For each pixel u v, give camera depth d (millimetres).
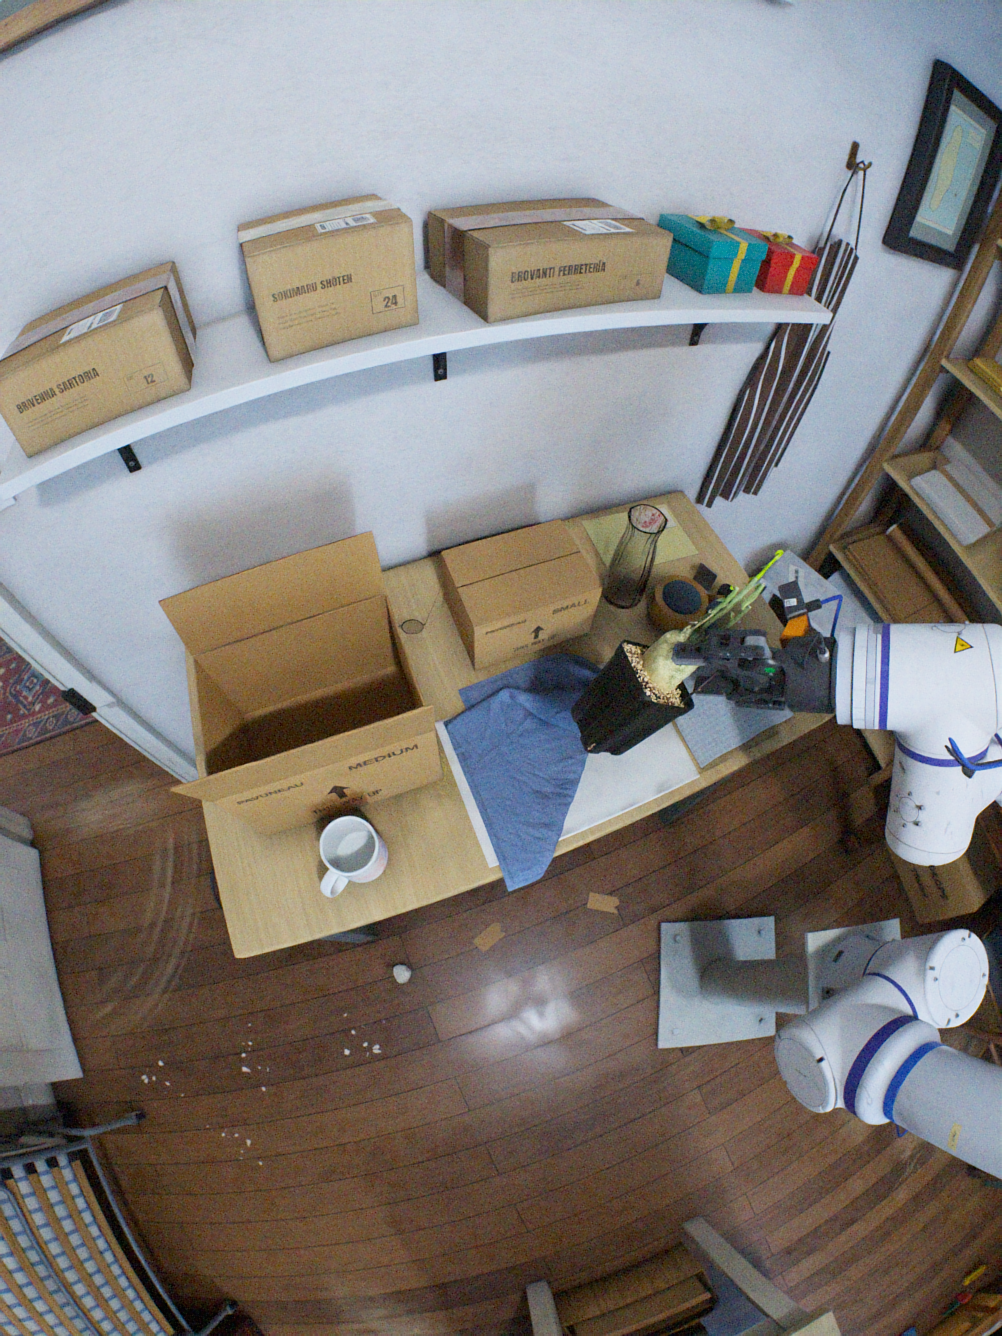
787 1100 1129
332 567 703
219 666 749
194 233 448
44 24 134
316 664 842
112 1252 532
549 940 1446
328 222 409
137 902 1426
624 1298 695
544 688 920
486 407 834
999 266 818
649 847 1594
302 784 659
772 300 614
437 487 941
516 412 864
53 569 715
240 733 826
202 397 449
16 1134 696
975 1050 1083
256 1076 1180
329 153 434
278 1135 1083
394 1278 830
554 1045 1279
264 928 700
